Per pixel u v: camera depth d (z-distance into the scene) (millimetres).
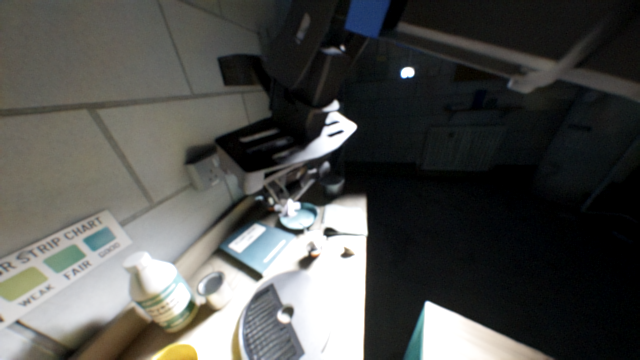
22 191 259
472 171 2483
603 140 1579
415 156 2580
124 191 369
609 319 1038
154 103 413
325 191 787
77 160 307
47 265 281
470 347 349
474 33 50
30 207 266
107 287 352
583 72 58
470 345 351
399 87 2227
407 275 1365
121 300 374
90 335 333
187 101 489
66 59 290
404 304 1191
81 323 321
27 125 260
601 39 52
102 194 338
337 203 757
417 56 2041
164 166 441
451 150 2333
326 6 87
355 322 376
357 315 387
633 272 1255
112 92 344
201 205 548
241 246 567
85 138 314
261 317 389
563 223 1690
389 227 1823
